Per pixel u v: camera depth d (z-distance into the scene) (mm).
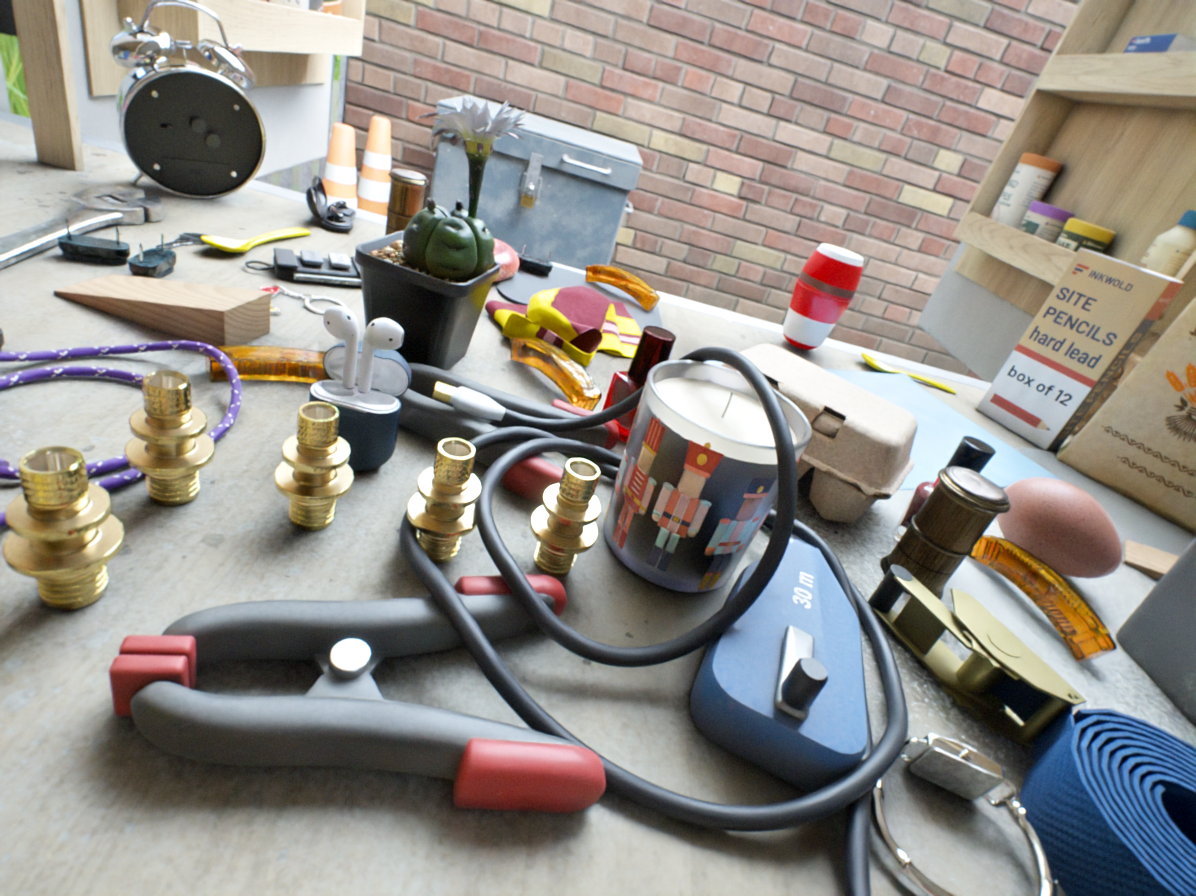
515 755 202
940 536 357
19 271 416
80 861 169
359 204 2291
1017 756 291
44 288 406
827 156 2407
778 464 269
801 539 357
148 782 188
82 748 191
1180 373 561
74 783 183
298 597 258
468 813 205
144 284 422
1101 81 1161
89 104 775
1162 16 1180
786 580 306
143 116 553
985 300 1478
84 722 198
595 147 1964
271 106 1214
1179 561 365
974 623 310
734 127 2361
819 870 221
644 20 2197
